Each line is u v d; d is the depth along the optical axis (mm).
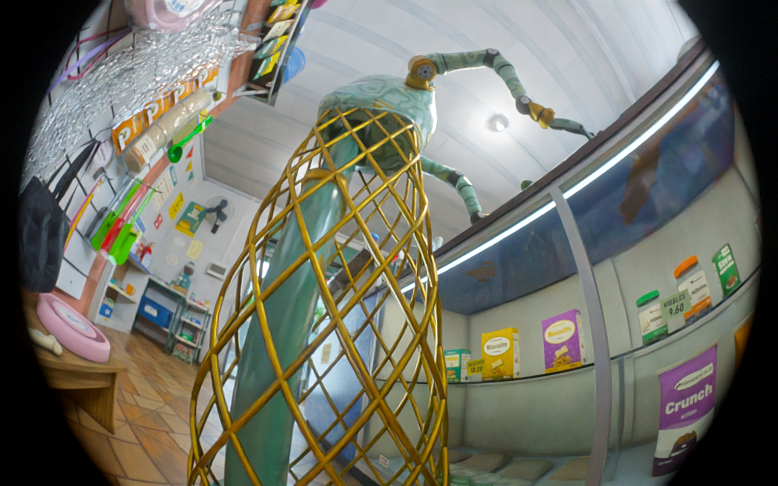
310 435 148
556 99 1832
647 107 210
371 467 298
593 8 783
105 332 784
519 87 485
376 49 1780
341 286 1504
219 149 2877
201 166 3049
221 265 2907
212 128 2545
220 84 782
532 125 2185
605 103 1610
